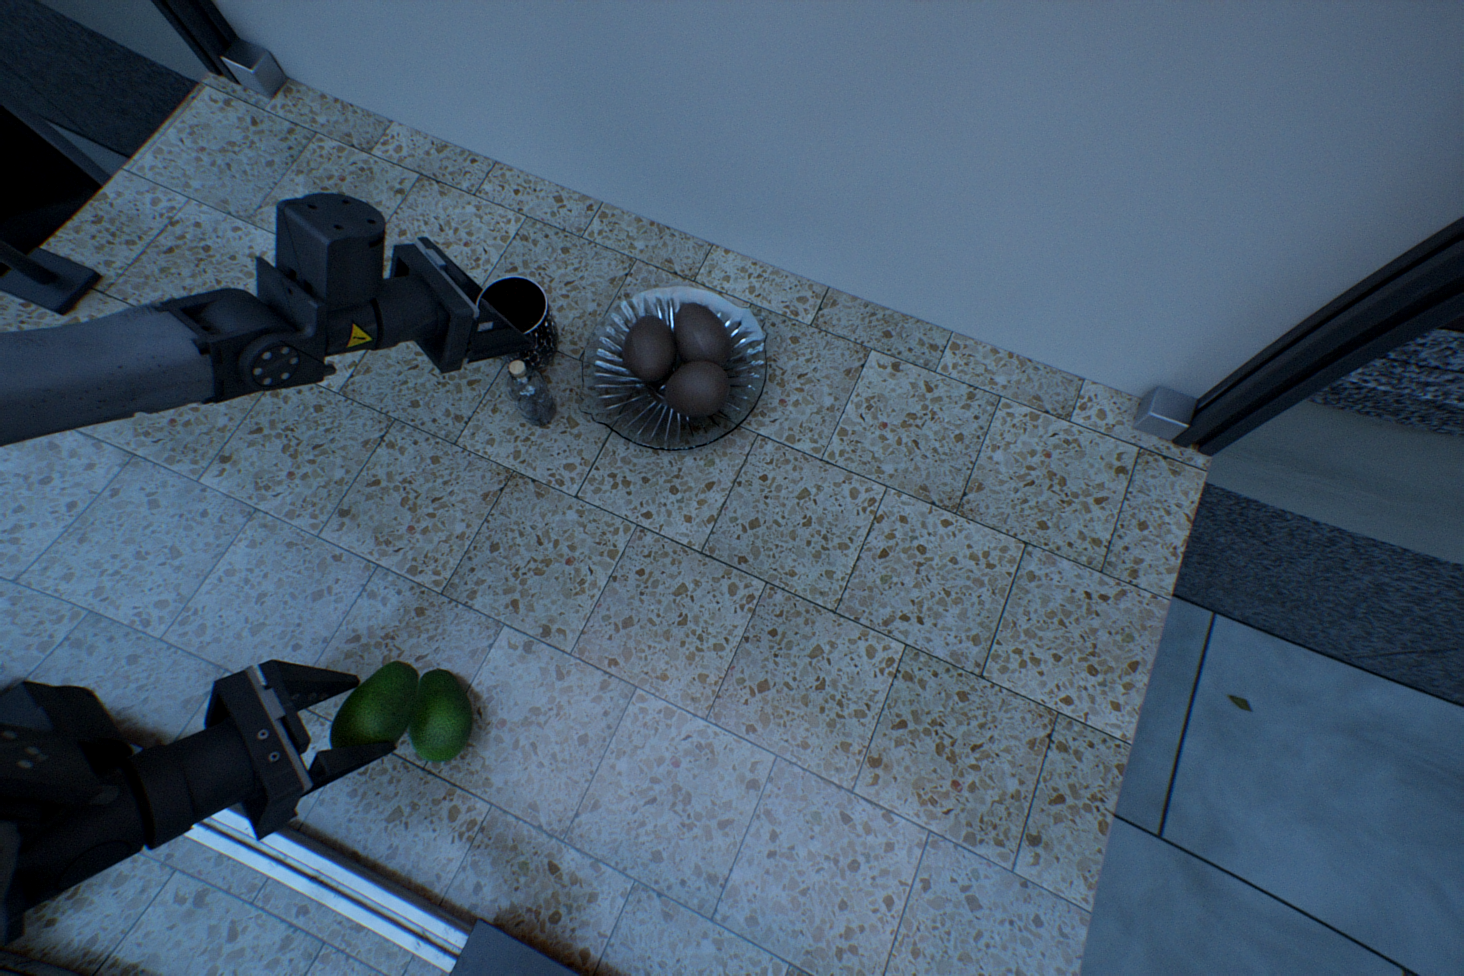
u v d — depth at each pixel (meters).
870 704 0.766
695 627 0.795
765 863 0.722
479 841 0.734
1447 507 1.124
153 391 0.555
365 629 0.804
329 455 0.870
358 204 0.634
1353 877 1.494
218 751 0.548
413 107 0.981
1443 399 0.911
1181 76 0.564
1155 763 1.551
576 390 0.890
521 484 0.853
